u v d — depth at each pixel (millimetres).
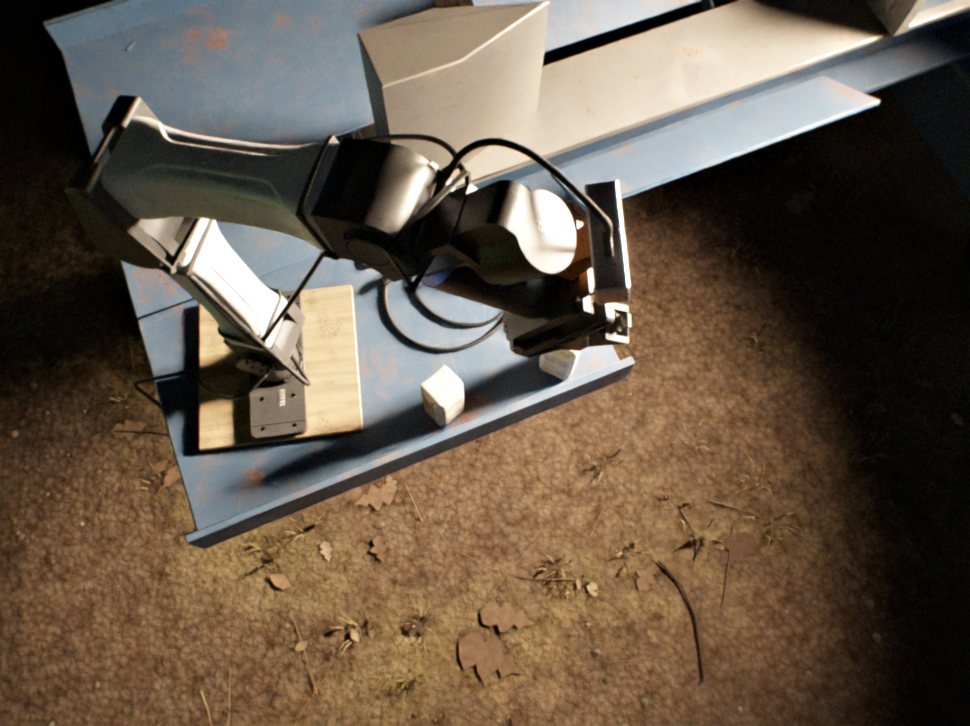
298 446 986
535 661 1533
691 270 1840
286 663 1529
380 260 541
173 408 1004
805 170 1934
